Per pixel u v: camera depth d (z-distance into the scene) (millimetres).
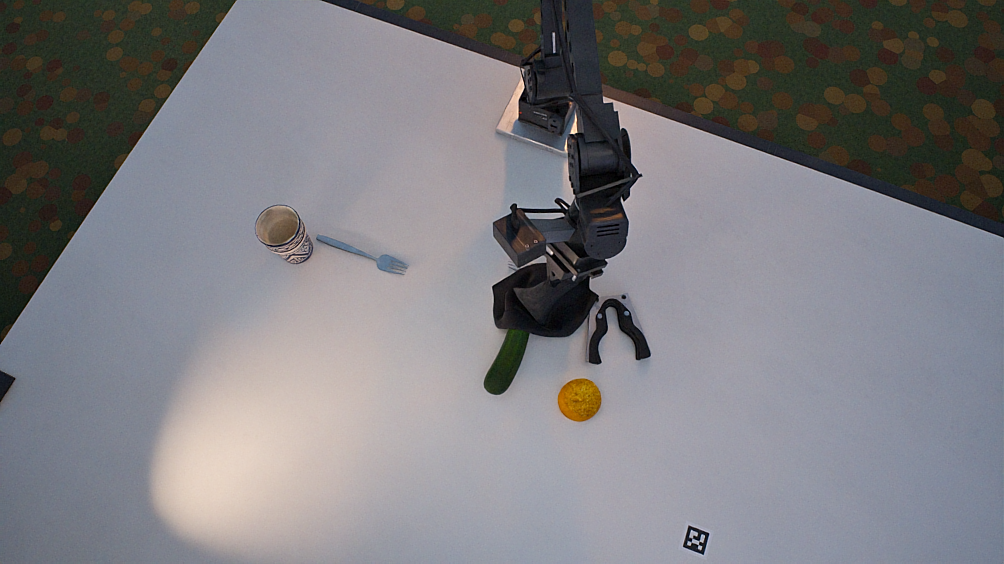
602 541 1065
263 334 1190
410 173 1296
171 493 1099
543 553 1060
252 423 1136
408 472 1106
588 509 1082
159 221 1269
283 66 1387
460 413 1137
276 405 1146
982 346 1163
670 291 1206
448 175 1293
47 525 1083
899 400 1133
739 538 1063
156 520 1084
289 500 1093
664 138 1314
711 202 1266
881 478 1090
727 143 1309
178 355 1179
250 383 1160
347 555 1063
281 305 1208
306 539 1072
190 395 1154
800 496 1083
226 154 1317
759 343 1171
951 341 1167
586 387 1115
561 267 957
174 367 1172
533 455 1112
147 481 1106
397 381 1158
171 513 1088
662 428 1124
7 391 1161
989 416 1121
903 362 1156
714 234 1243
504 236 866
